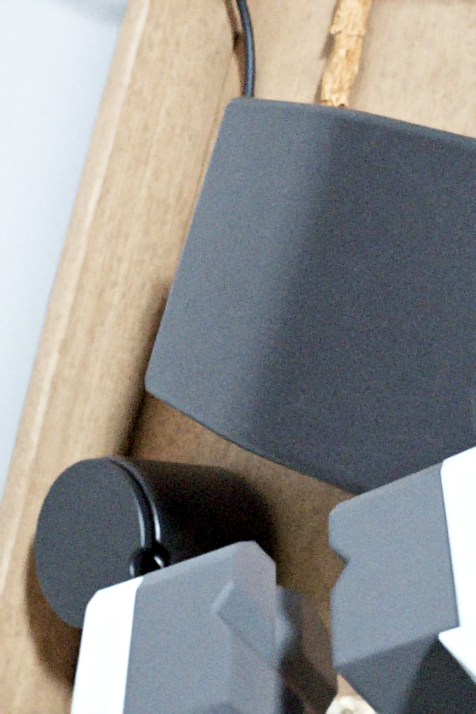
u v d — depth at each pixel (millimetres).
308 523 588
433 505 86
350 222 420
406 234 409
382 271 413
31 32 616
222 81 669
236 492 591
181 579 95
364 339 414
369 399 412
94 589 550
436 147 405
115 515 547
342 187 422
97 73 652
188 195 671
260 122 466
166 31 633
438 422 399
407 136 411
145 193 649
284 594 102
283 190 442
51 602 571
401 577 83
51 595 571
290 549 593
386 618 81
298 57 635
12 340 653
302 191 433
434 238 404
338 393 418
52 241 657
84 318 639
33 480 638
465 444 394
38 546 583
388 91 590
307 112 440
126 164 635
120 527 544
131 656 92
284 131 450
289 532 595
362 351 414
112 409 667
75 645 685
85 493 564
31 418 636
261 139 463
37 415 634
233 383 445
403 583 82
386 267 412
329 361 420
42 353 637
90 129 658
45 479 644
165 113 646
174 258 674
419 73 578
